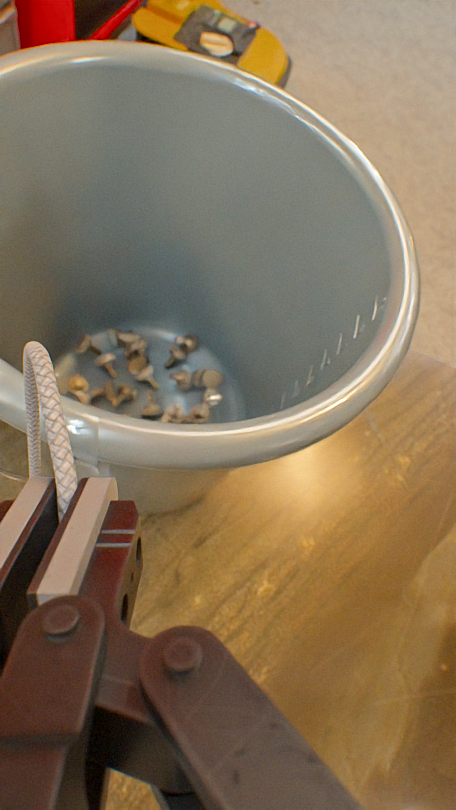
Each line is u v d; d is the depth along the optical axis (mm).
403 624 477
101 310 502
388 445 560
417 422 584
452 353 1771
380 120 2286
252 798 54
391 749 428
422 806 416
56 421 110
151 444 208
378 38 2605
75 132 340
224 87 336
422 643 474
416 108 2404
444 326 1819
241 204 402
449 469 566
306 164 350
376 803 408
